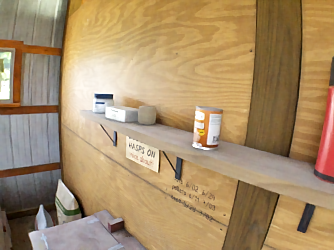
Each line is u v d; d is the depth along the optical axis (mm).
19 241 1544
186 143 574
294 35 461
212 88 670
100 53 1276
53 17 1941
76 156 1734
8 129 1796
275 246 510
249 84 573
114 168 1191
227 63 622
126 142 1059
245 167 408
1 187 1782
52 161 2231
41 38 1900
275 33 499
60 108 2088
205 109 513
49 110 2094
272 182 359
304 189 313
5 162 1797
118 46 1101
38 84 1982
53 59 2057
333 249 380
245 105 587
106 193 1310
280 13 480
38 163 2102
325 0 383
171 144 559
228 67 621
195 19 701
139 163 983
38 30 1853
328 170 323
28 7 1700
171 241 854
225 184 647
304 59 450
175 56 784
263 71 537
